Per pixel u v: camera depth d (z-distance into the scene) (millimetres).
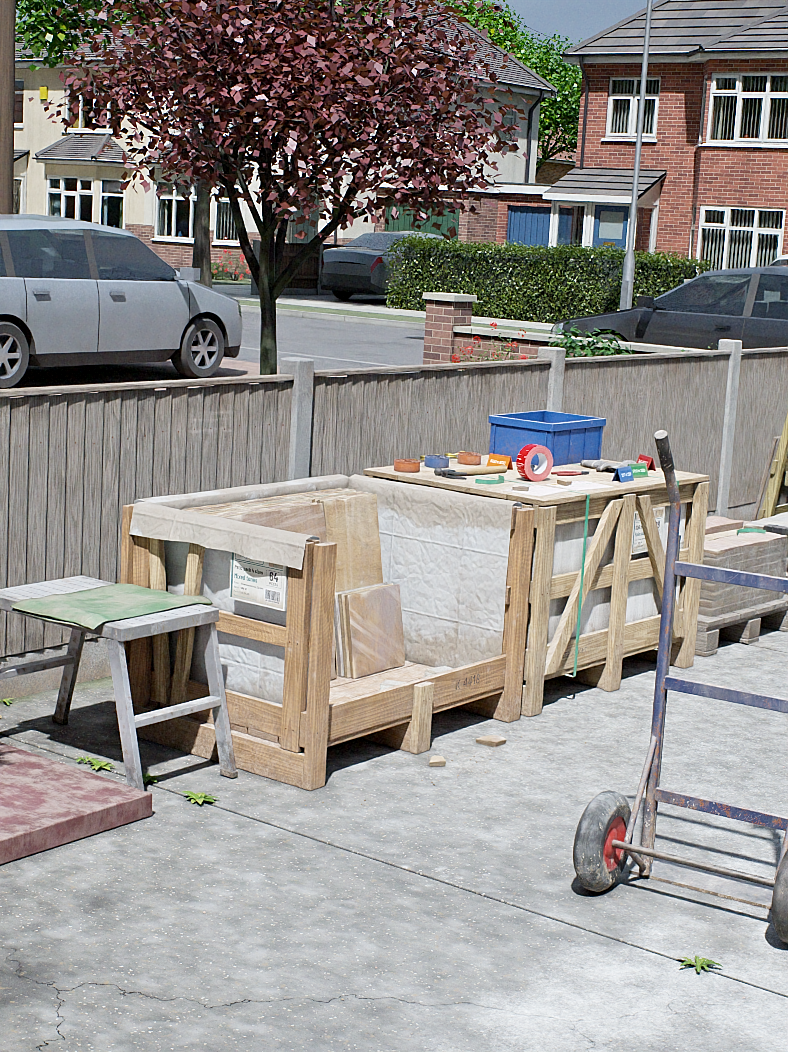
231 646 5376
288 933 4140
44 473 5899
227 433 6591
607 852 4478
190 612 5153
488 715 6042
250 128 10785
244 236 12442
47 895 4284
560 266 30389
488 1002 3834
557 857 4741
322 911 4282
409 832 4869
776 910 4147
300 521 5810
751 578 4355
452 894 4438
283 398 6818
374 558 6154
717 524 7543
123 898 4292
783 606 7554
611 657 6448
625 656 6582
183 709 5104
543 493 6090
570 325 19083
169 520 5382
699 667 6920
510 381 8066
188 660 5438
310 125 10999
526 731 5907
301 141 11004
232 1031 3630
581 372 8548
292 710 5173
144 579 5496
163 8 11091
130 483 6226
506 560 5941
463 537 6038
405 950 4082
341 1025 3685
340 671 5975
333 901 4349
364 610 6001
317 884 4453
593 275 30072
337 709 5261
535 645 6034
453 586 6087
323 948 4067
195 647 5475
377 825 4910
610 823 4445
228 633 5382
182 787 5136
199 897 4325
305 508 5831
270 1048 3566
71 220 15895
